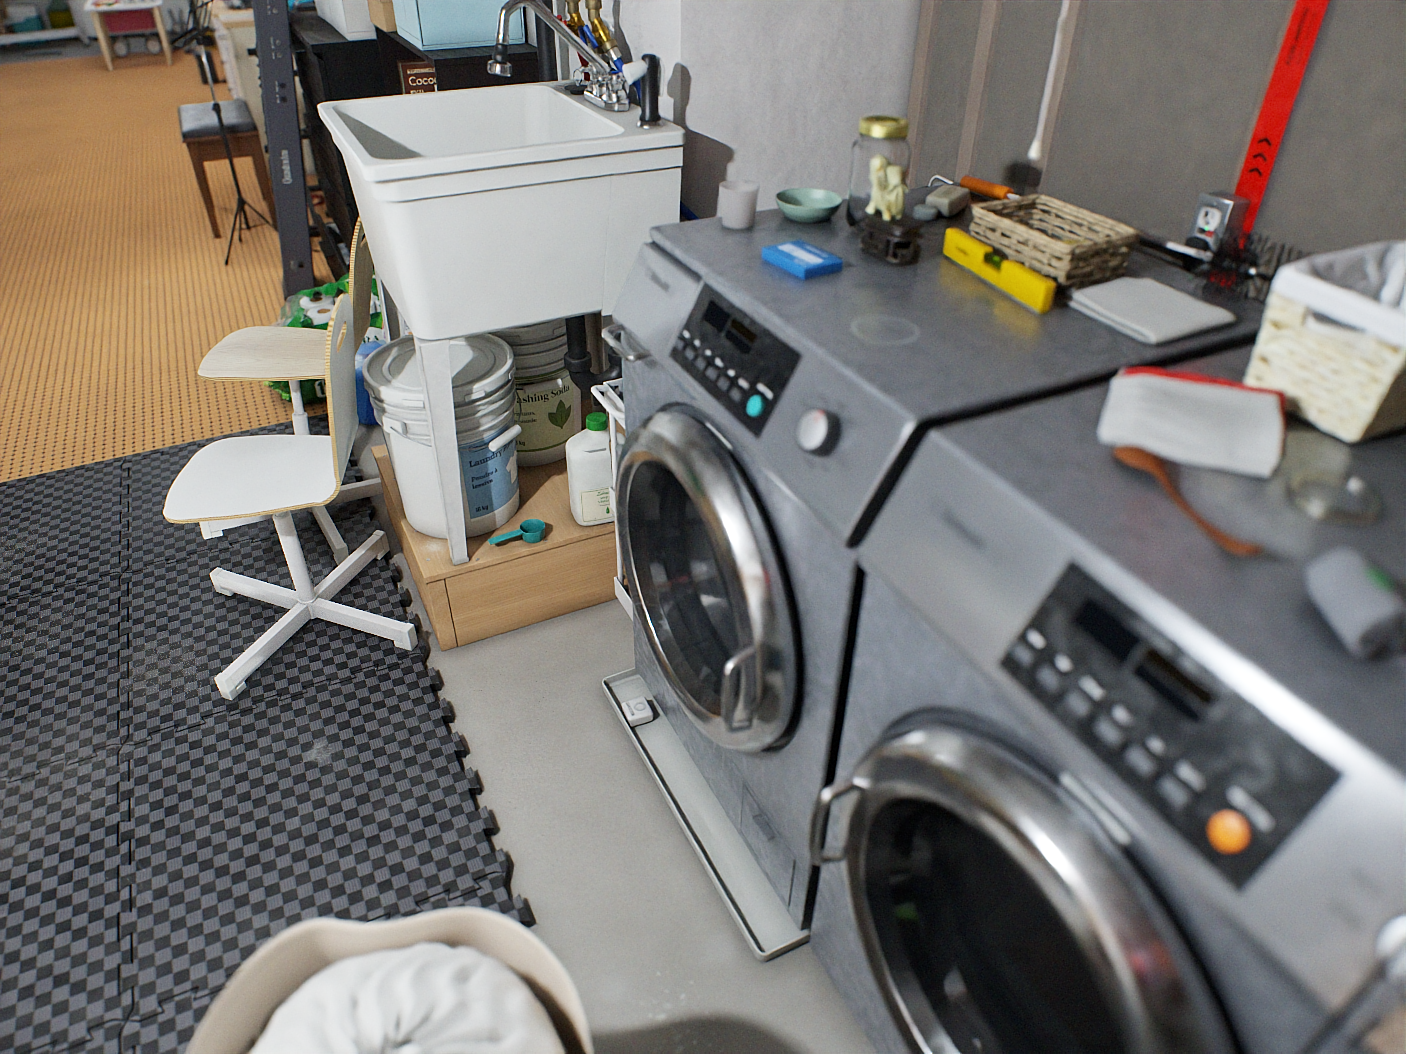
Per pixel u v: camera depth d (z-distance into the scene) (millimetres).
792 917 1527
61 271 3934
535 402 2191
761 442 1158
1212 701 692
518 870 1637
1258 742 663
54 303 3651
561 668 2045
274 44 3142
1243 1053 711
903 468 1002
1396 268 1019
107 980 1432
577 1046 1062
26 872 1582
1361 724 630
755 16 1707
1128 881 739
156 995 1415
